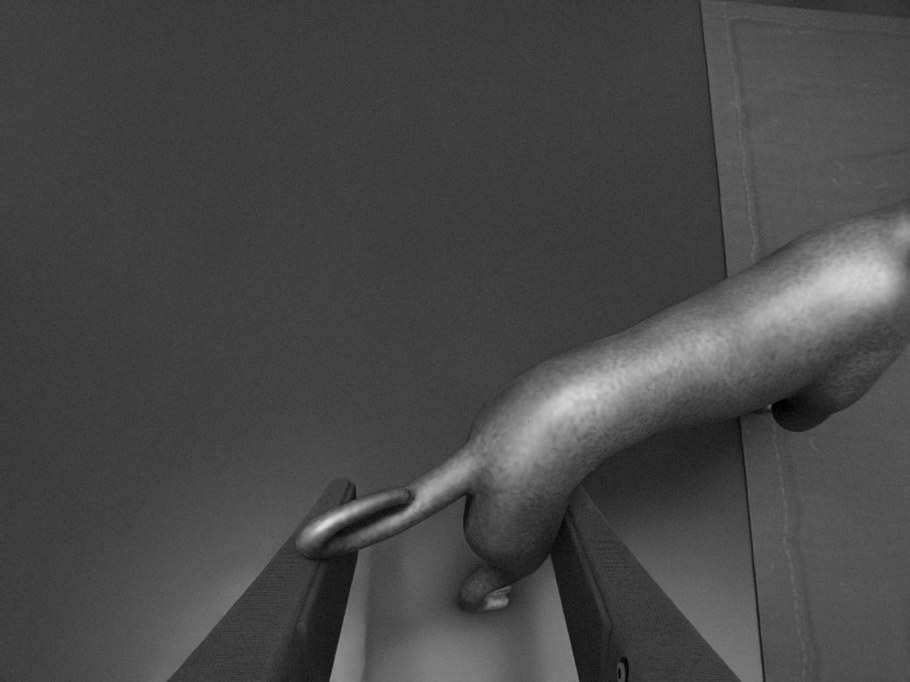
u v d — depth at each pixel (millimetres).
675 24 255
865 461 178
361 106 231
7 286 195
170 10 249
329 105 231
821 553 168
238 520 168
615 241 209
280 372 186
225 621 88
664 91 239
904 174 224
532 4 257
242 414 180
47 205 208
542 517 106
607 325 196
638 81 241
